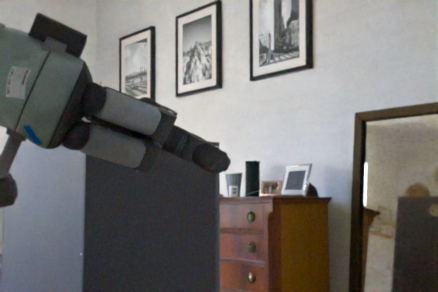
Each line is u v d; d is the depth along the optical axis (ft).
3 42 1.076
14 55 1.065
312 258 8.792
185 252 6.114
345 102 9.174
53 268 5.641
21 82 1.029
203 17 11.875
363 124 8.785
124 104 1.118
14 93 1.029
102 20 15.200
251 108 10.788
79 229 5.351
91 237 5.341
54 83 1.041
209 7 11.732
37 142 1.086
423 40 8.236
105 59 15.004
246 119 10.876
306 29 9.715
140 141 1.187
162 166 5.959
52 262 5.661
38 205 5.927
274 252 8.318
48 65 1.060
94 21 15.410
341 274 9.086
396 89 8.508
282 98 10.202
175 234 6.032
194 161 1.346
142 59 13.538
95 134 1.109
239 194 10.119
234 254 8.854
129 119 1.134
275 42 10.288
